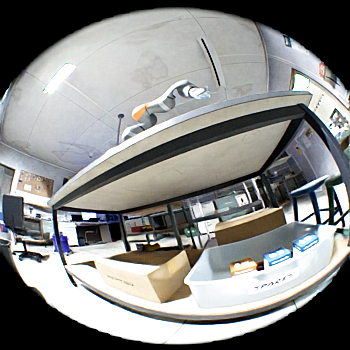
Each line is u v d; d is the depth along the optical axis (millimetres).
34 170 1693
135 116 766
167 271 273
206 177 627
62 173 2647
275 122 203
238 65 1088
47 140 1605
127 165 302
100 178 337
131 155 298
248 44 513
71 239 1726
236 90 1714
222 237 471
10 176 1463
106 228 2974
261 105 192
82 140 2144
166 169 428
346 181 75
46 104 874
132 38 456
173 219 989
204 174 572
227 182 840
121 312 140
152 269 244
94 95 1279
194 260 534
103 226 3045
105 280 257
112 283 240
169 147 268
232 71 1250
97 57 604
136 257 378
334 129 993
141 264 291
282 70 703
